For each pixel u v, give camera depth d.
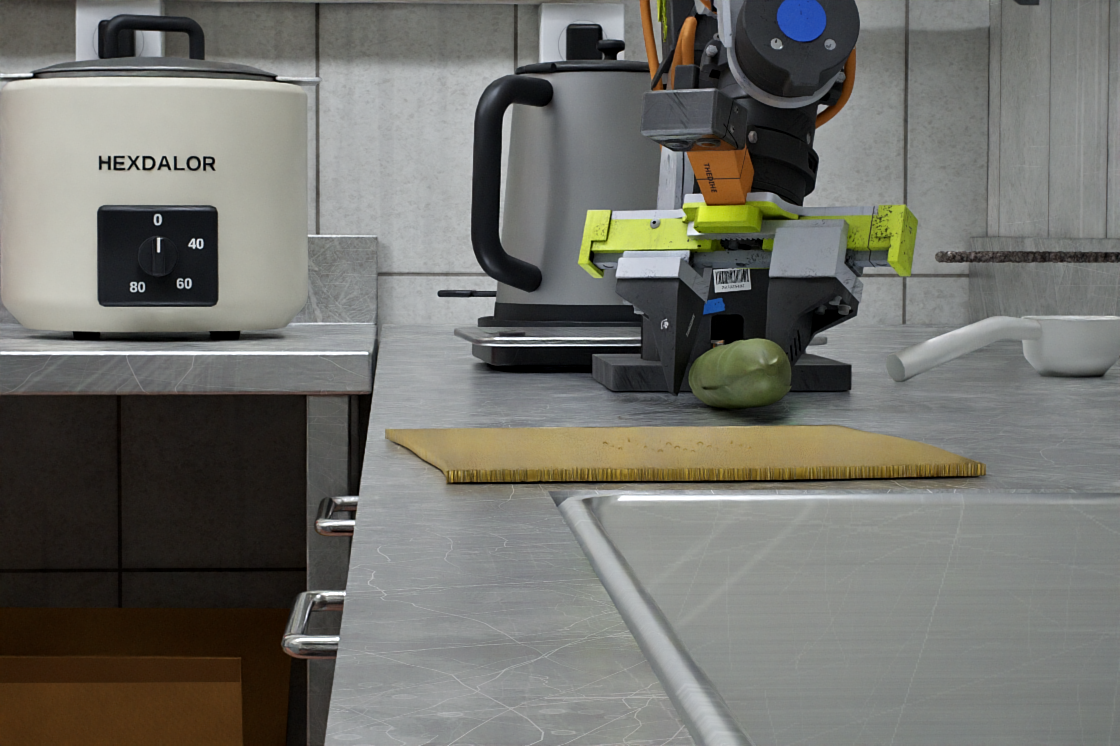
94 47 2.572
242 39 2.620
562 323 2.061
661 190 1.597
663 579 0.936
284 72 2.625
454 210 2.643
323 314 2.620
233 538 2.646
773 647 0.939
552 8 2.598
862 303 2.674
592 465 0.991
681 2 1.573
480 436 1.129
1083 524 0.945
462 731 0.490
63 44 2.609
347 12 2.626
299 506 2.648
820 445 1.087
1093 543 0.945
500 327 1.900
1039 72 2.462
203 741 2.177
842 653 0.940
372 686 0.538
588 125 2.076
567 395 1.496
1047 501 0.945
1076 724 0.946
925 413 1.356
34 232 2.215
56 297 2.203
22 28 2.606
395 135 2.635
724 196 1.381
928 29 2.664
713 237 1.399
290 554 2.650
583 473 0.975
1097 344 1.695
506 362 1.736
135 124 2.178
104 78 2.183
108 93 2.178
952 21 2.665
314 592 1.328
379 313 2.643
